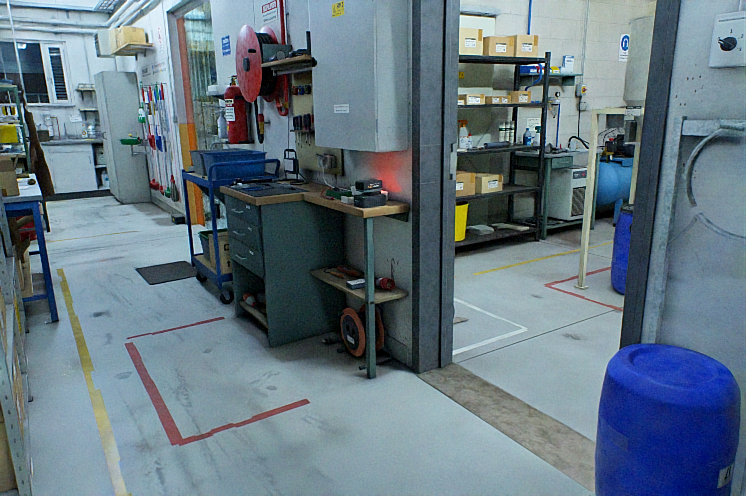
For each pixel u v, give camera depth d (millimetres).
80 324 3562
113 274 4643
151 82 7076
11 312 2389
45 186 5849
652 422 1293
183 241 5768
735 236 1414
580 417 2392
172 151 6677
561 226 5640
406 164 2636
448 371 2814
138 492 1982
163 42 6279
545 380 2715
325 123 2882
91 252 5390
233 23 4312
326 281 3021
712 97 1444
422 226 2609
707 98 1454
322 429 2338
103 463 2150
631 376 1339
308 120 3345
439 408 2482
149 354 3099
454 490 1954
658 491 1317
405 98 2543
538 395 2577
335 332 3344
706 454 1269
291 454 2175
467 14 5080
